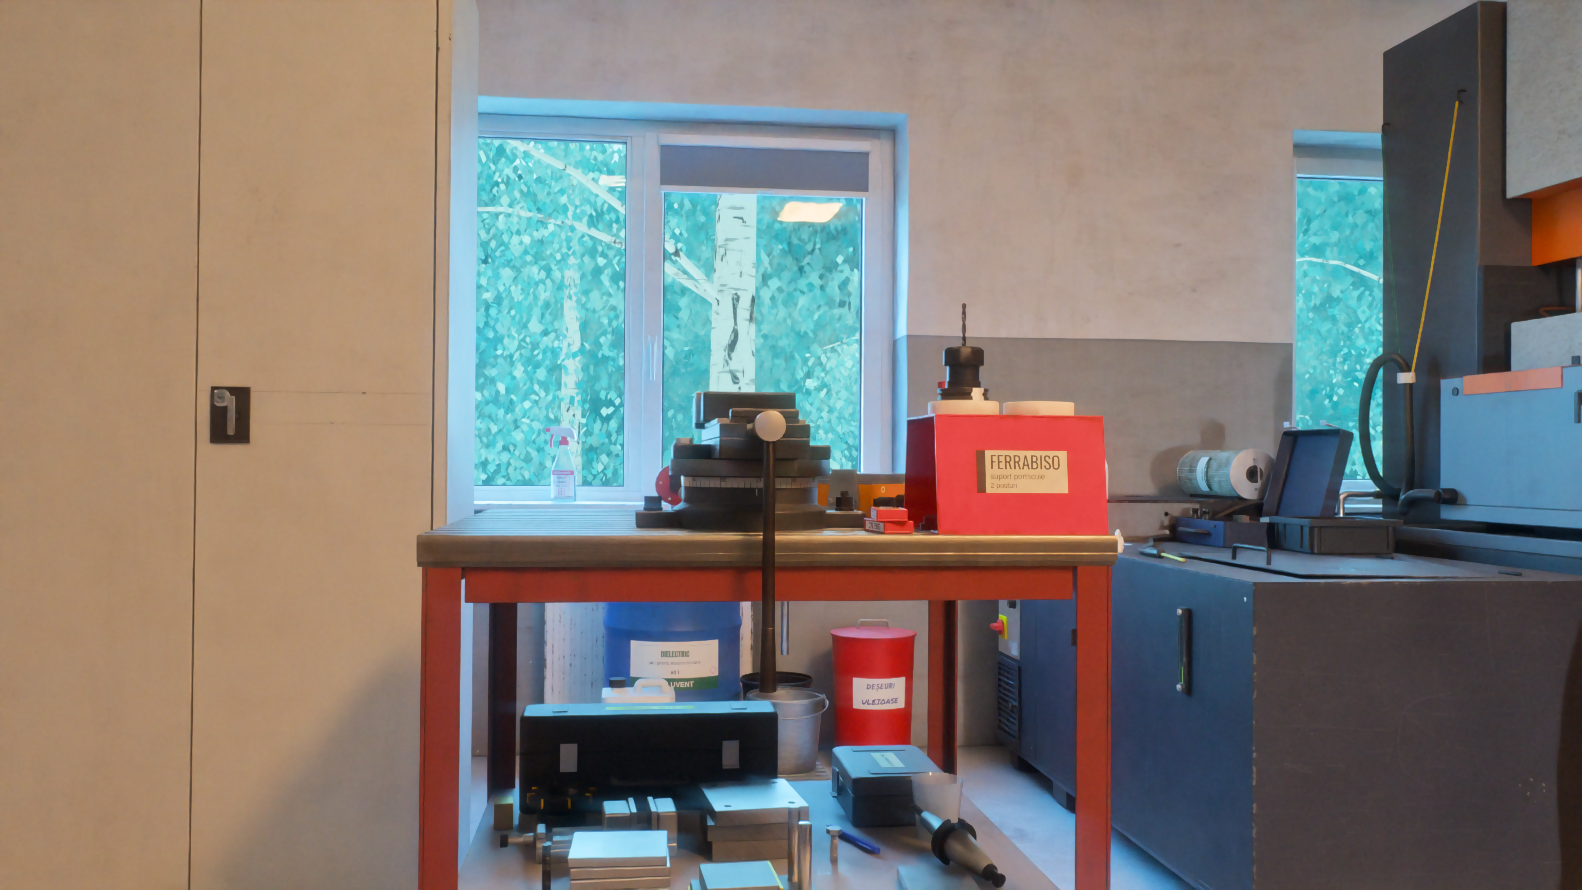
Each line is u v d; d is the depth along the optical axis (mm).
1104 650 1450
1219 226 4285
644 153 4232
